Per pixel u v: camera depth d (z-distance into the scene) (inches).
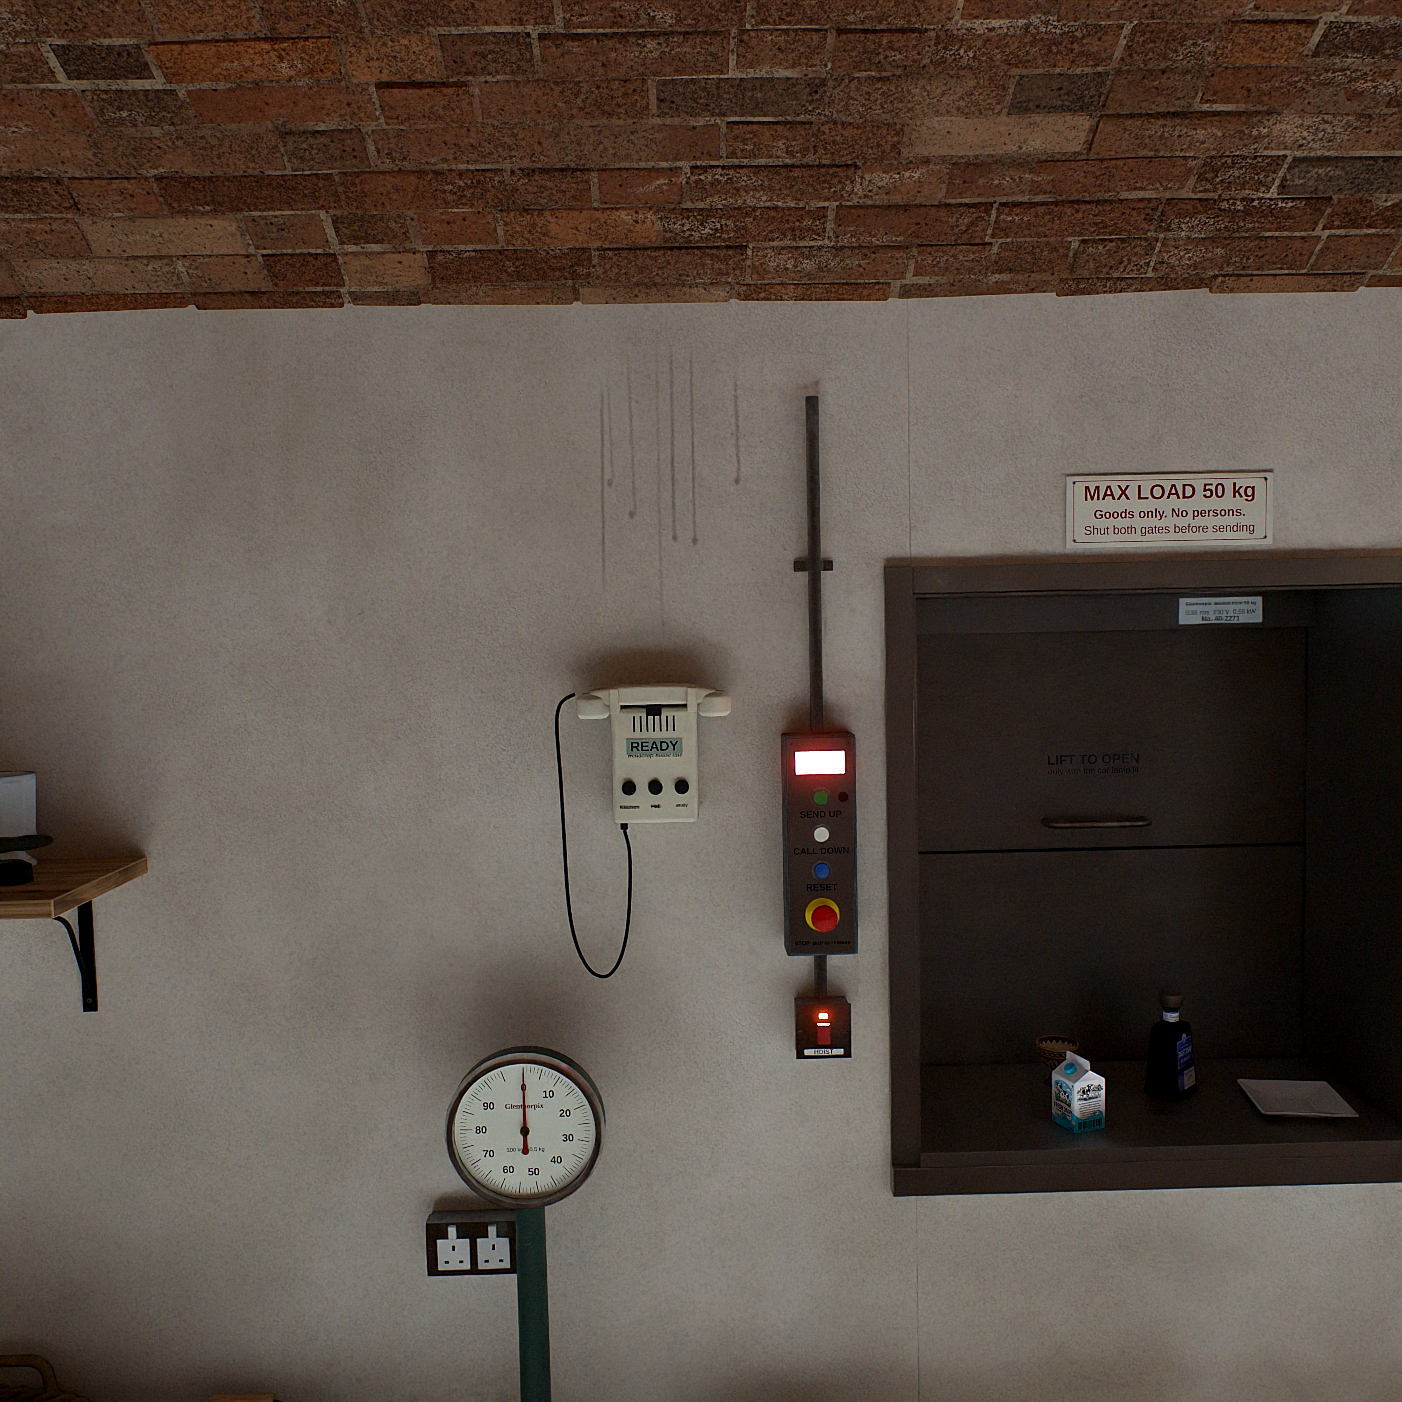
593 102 62.90
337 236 70.51
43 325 74.64
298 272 72.50
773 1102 78.64
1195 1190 79.46
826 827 75.23
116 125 63.42
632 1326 79.51
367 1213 78.73
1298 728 91.56
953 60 61.04
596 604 76.30
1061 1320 79.93
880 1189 79.14
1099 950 92.49
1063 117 64.70
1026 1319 79.88
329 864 77.16
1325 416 76.20
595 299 74.75
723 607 76.44
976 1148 78.33
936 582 75.98
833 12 58.20
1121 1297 79.88
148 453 75.26
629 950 77.82
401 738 76.69
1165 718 91.36
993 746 91.31
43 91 61.39
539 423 75.50
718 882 77.61
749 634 76.58
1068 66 61.63
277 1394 79.46
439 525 75.83
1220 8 58.66
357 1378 79.47
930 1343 79.90
